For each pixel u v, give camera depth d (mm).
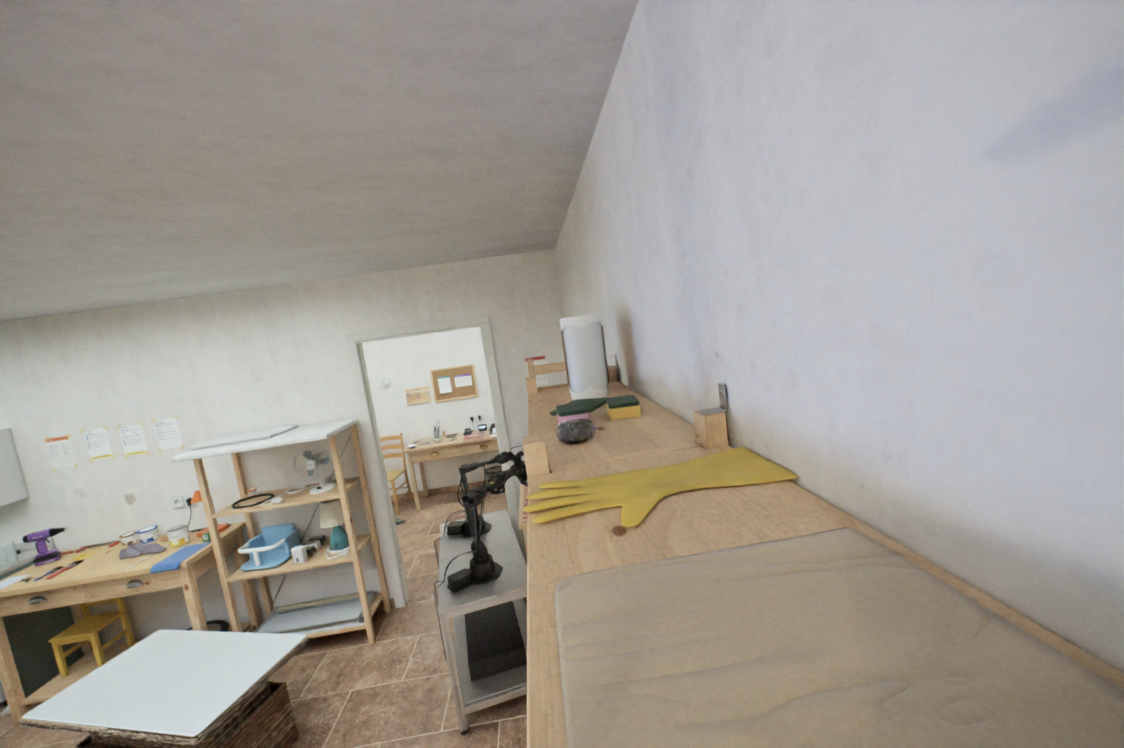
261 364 3226
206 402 3226
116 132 994
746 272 564
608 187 1266
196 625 2813
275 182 1387
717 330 676
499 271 3273
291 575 3393
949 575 313
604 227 1402
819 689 234
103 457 3215
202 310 3163
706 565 360
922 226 312
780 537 393
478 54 900
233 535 3232
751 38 481
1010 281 261
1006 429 276
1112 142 209
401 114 1089
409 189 1617
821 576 325
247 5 698
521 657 2474
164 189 1324
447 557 2723
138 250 1888
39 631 3081
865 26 335
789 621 285
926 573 309
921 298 321
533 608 343
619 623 306
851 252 382
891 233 339
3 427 3151
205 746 1992
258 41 778
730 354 643
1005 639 247
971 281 284
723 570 349
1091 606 244
